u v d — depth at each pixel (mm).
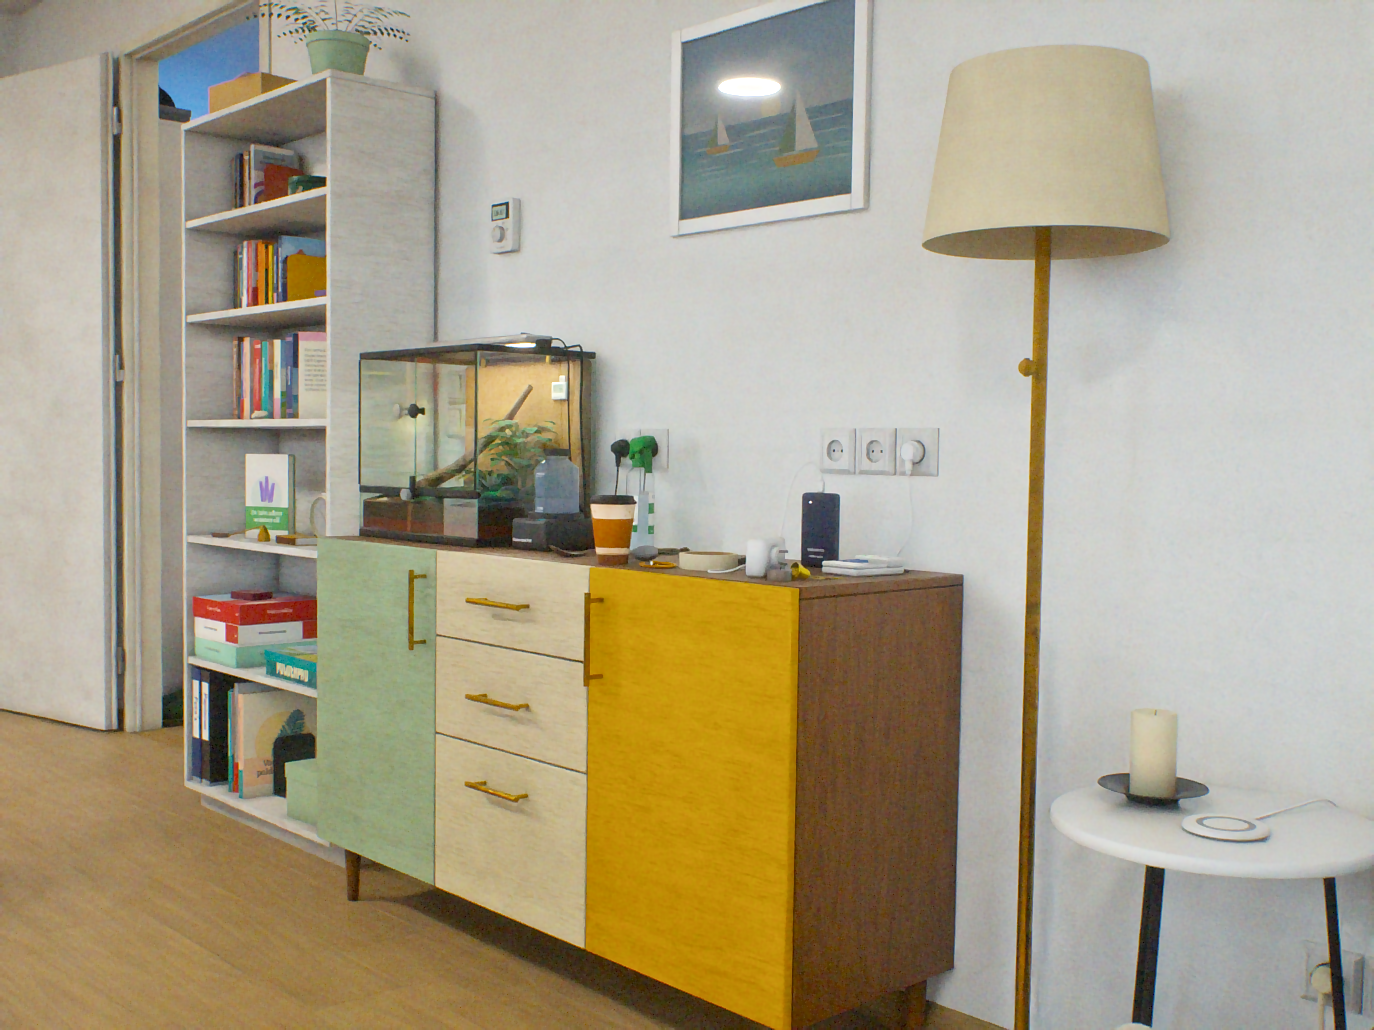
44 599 5077
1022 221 1861
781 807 2091
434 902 3129
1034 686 2039
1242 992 2018
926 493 2401
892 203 2438
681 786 2249
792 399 2619
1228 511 2014
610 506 2439
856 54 2466
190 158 3818
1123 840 1669
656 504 2901
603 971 2729
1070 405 2195
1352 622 1893
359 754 2977
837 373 2538
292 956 2786
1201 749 2053
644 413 2921
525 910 2562
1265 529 1976
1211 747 2042
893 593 2223
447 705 2730
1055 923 2239
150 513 4934
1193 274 2043
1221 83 2006
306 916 3024
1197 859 1600
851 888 2188
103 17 4939
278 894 3169
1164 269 2076
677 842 2260
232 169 3892
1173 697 2083
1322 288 1910
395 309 3375
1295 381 1940
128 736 4856
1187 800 1869
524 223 3202
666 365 2868
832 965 2166
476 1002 2567
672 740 2262
